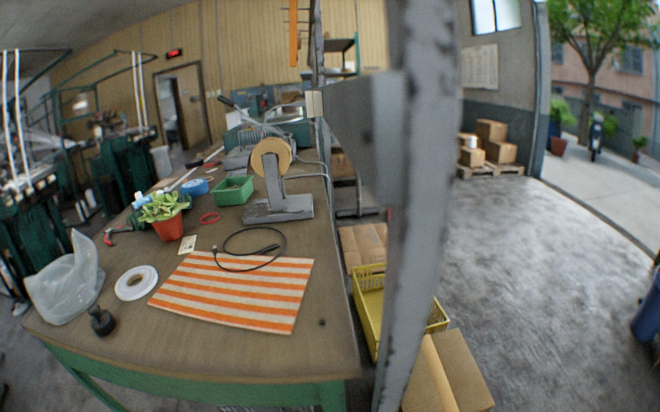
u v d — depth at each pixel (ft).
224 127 16.486
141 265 1.513
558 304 3.608
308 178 2.869
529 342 3.115
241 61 14.709
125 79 13.693
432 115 0.504
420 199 0.587
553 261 4.736
